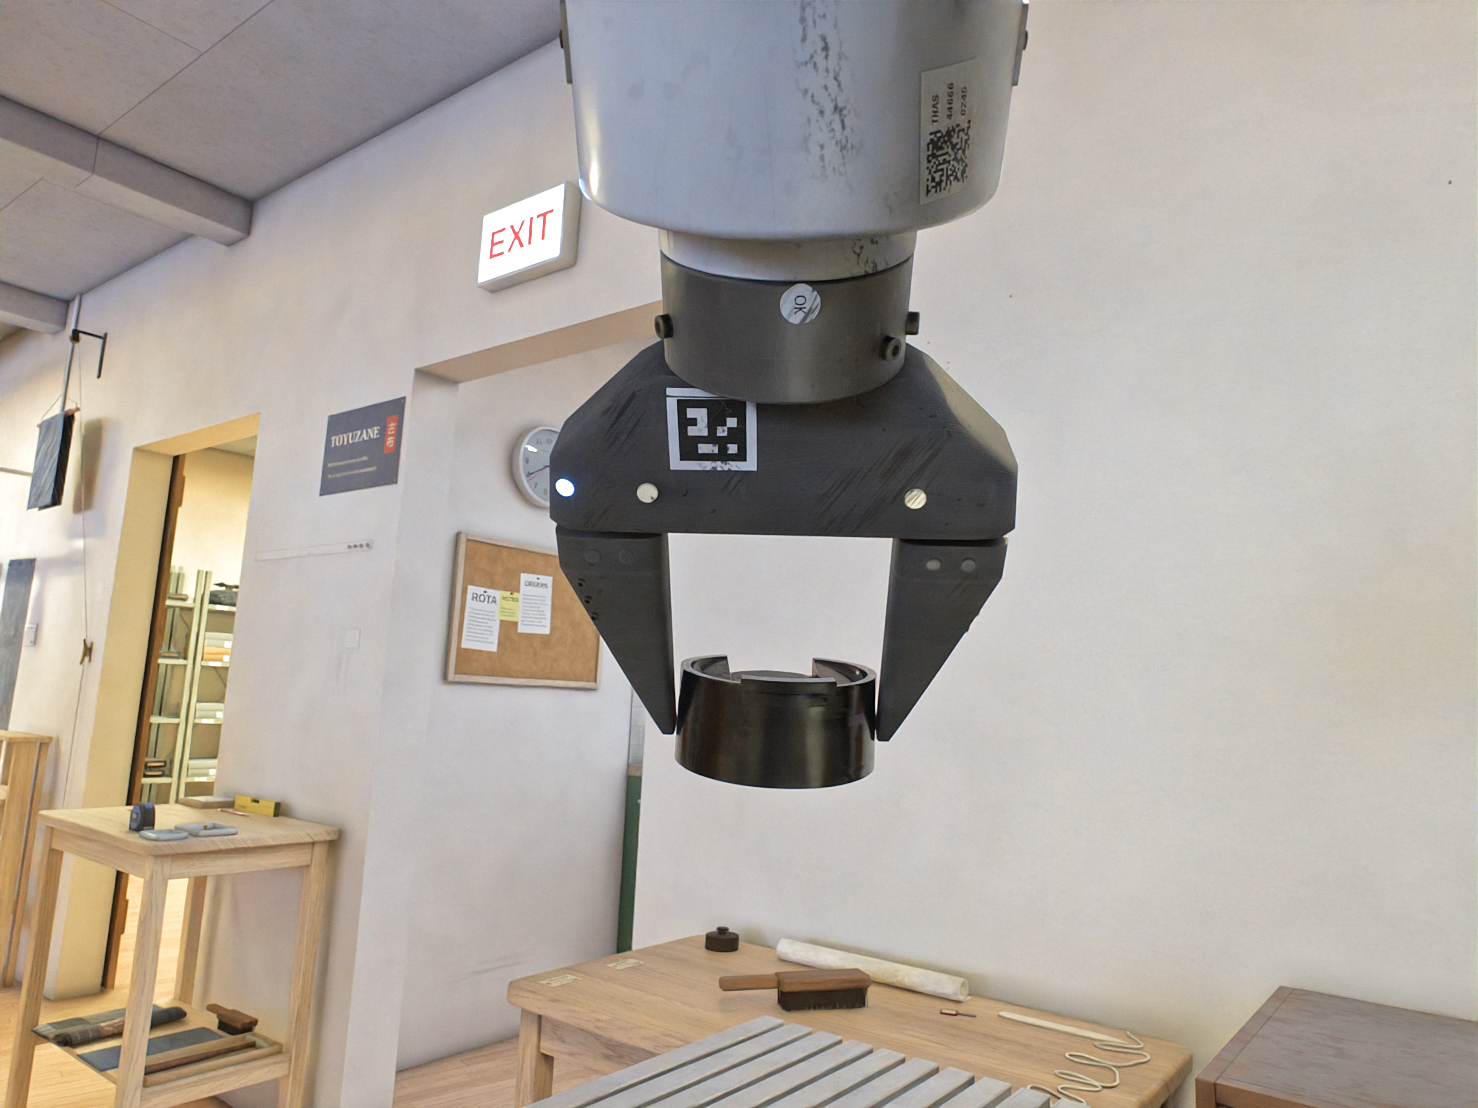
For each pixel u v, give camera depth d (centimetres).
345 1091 247.6
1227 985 133.5
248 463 758.0
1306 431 137.7
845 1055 89.0
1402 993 121.9
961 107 19.2
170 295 388.2
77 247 399.1
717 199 19.3
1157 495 148.6
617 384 26.6
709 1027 131.2
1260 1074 94.4
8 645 439.3
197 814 274.2
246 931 285.0
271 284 336.7
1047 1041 131.8
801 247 21.3
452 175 278.7
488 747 340.3
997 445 26.0
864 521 26.7
